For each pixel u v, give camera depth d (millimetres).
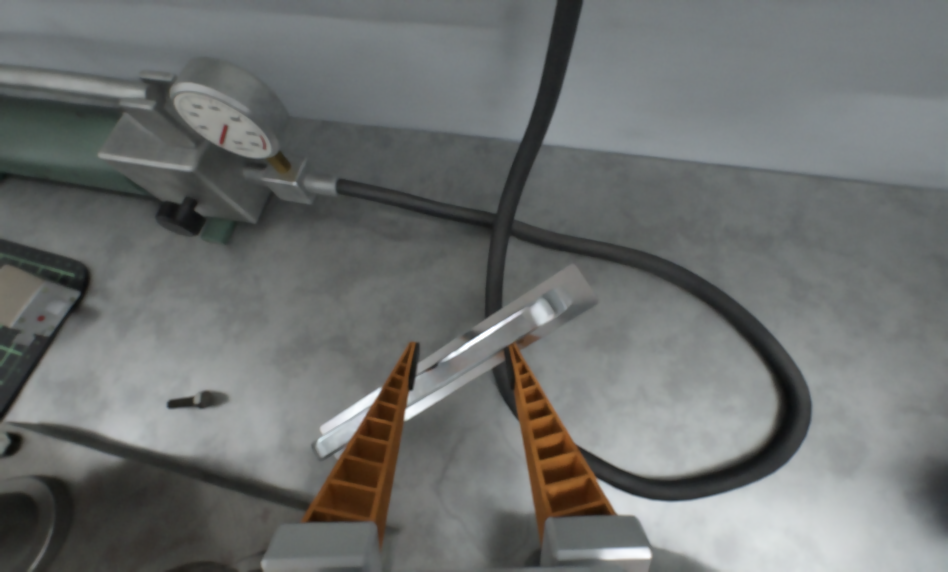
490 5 277
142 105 268
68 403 336
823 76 270
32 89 294
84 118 337
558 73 222
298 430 310
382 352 326
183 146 304
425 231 361
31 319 341
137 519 277
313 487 295
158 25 360
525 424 151
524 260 342
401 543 276
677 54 279
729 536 260
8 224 411
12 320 331
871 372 286
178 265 374
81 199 414
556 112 350
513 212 282
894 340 292
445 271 346
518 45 299
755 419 282
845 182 339
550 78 224
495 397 305
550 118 242
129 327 356
